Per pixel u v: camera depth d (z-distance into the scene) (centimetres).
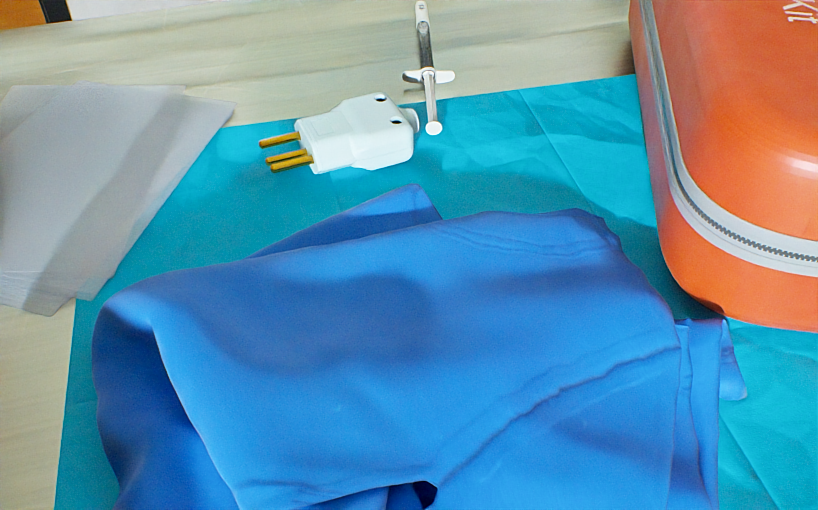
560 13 44.9
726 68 24.9
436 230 29.1
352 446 20.8
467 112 37.5
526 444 22.4
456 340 24.6
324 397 21.6
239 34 42.4
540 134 36.2
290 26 43.0
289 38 42.6
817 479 23.2
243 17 42.6
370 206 30.6
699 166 24.9
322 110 37.7
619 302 26.3
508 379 23.7
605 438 23.1
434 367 23.4
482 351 24.3
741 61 24.9
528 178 33.8
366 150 32.9
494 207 32.4
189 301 23.9
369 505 19.8
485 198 32.8
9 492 23.0
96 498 22.8
